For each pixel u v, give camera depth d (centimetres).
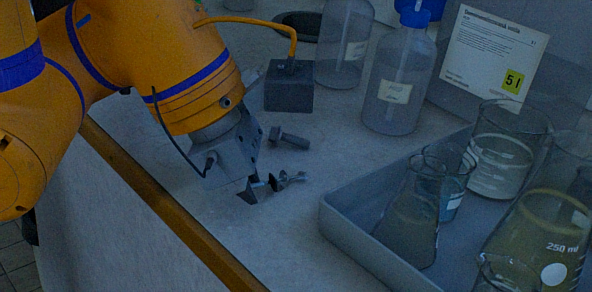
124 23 52.7
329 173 69.2
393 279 52.7
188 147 72.4
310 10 116.2
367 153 73.3
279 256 57.0
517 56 72.7
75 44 54.7
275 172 68.8
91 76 55.9
